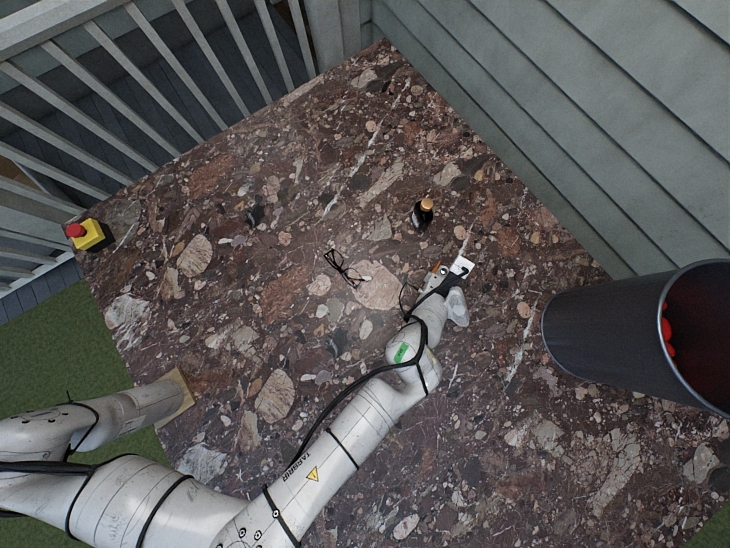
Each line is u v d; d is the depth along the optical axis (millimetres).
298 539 297
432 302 545
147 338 742
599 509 632
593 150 799
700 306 557
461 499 642
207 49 1036
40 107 1734
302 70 1829
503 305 744
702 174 626
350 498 647
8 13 1375
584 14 639
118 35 1664
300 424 686
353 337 732
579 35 678
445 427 678
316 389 704
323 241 796
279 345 731
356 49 1424
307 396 700
